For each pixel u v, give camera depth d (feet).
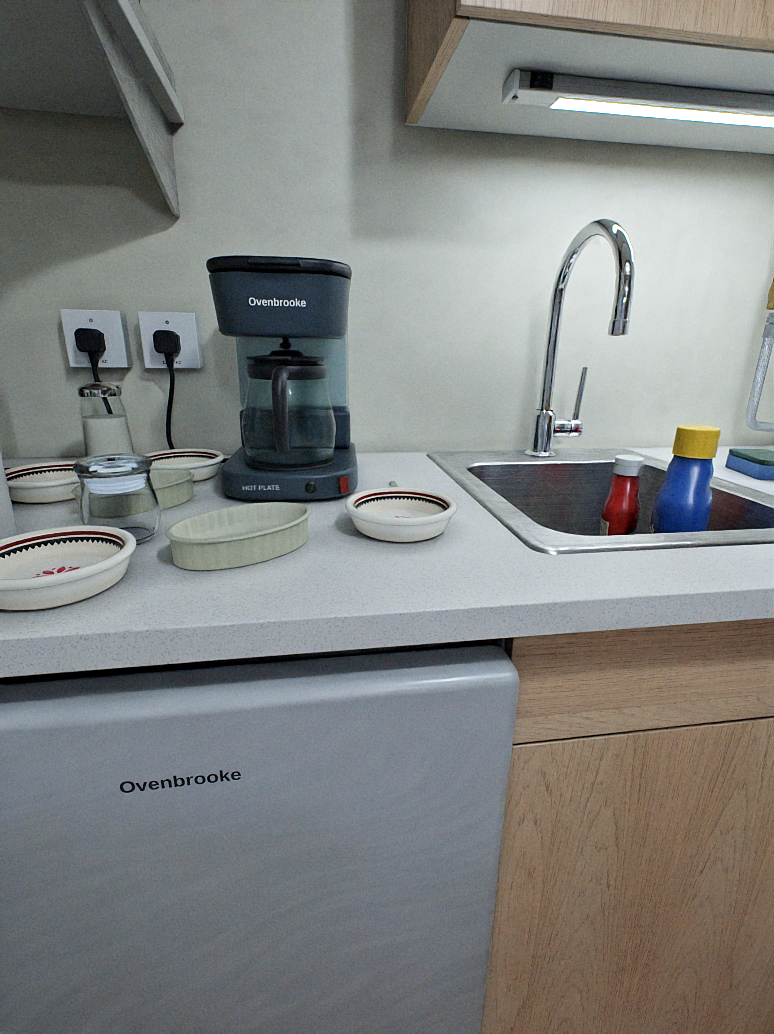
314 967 1.596
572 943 1.978
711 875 1.981
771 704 1.738
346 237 2.731
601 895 1.915
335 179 2.639
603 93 2.131
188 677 1.327
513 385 3.131
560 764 1.672
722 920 2.085
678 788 1.797
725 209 3.001
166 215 2.572
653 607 1.364
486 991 1.986
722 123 2.532
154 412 2.853
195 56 2.396
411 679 1.341
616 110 2.228
